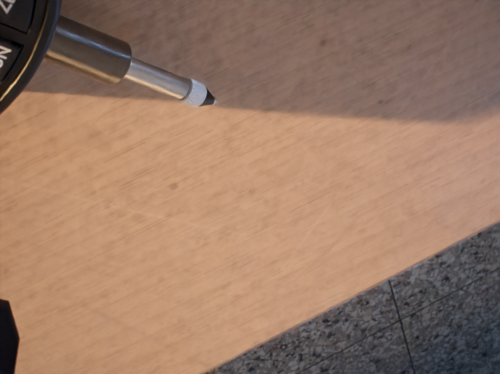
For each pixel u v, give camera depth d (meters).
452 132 0.266
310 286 0.280
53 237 0.239
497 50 0.255
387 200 0.271
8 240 0.235
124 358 0.270
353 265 0.281
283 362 1.768
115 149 0.231
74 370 0.266
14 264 0.239
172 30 0.219
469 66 0.255
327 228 0.269
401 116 0.256
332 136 0.252
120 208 0.241
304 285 0.279
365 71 0.244
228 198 0.251
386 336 1.828
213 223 0.254
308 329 1.741
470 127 0.267
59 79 0.216
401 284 1.761
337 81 0.242
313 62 0.237
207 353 0.280
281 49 0.232
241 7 0.221
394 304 1.785
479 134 0.270
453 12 0.243
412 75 0.250
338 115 0.249
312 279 0.278
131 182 0.238
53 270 0.245
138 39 0.217
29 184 0.228
